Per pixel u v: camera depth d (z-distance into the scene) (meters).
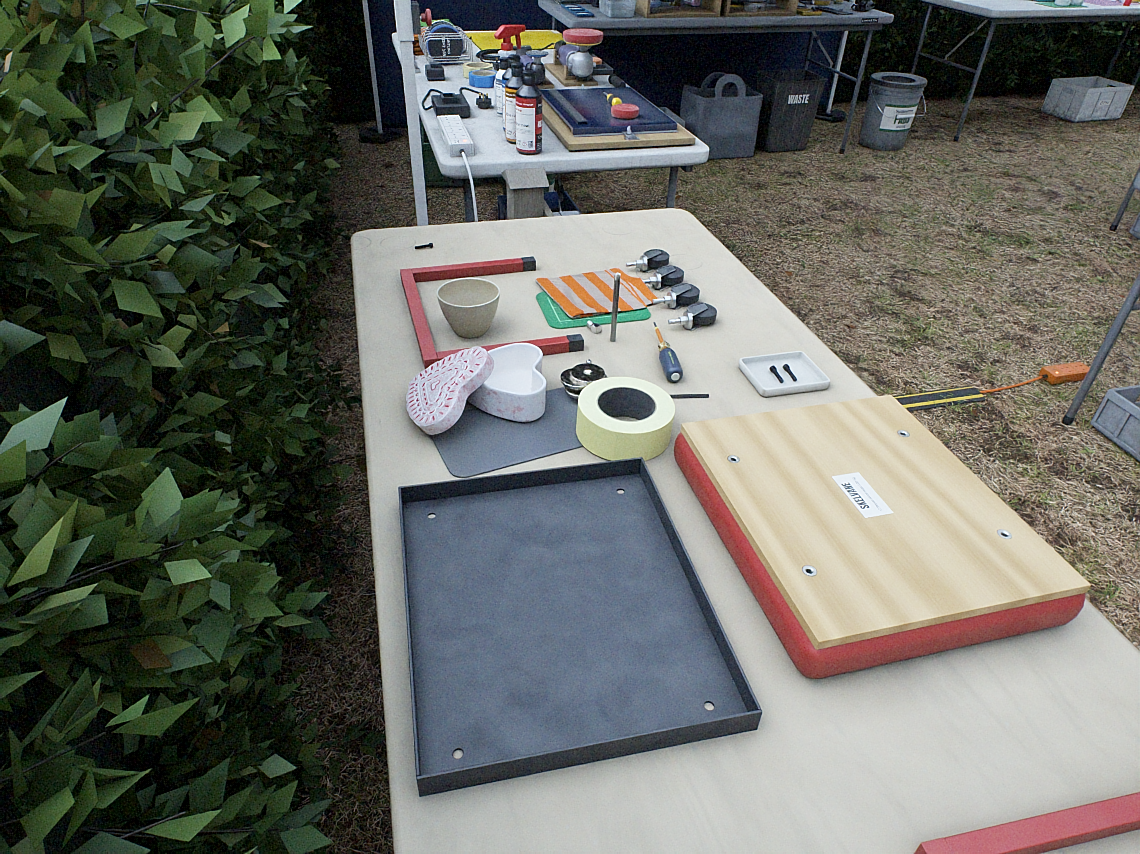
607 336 1.239
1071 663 0.749
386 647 0.741
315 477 1.496
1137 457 2.201
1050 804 0.635
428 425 0.977
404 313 1.282
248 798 0.756
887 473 0.882
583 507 0.905
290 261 1.722
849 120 4.406
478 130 2.152
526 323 1.266
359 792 1.374
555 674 0.718
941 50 5.431
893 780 0.648
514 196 1.689
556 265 1.451
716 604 0.796
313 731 1.138
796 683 0.721
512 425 1.033
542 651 0.739
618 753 0.653
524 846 0.596
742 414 1.073
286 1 0.797
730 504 0.837
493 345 1.167
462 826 0.607
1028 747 0.676
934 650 0.734
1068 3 4.441
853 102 4.347
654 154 2.030
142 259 0.681
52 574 0.426
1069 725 0.694
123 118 0.690
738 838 0.605
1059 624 0.771
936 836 0.611
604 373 1.089
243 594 0.617
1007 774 0.655
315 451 1.514
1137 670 0.745
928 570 0.762
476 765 0.618
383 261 1.444
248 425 1.062
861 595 0.733
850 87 5.420
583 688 0.707
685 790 0.635
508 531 0.869
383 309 1.291
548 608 0.781
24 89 0.603
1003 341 2.747
